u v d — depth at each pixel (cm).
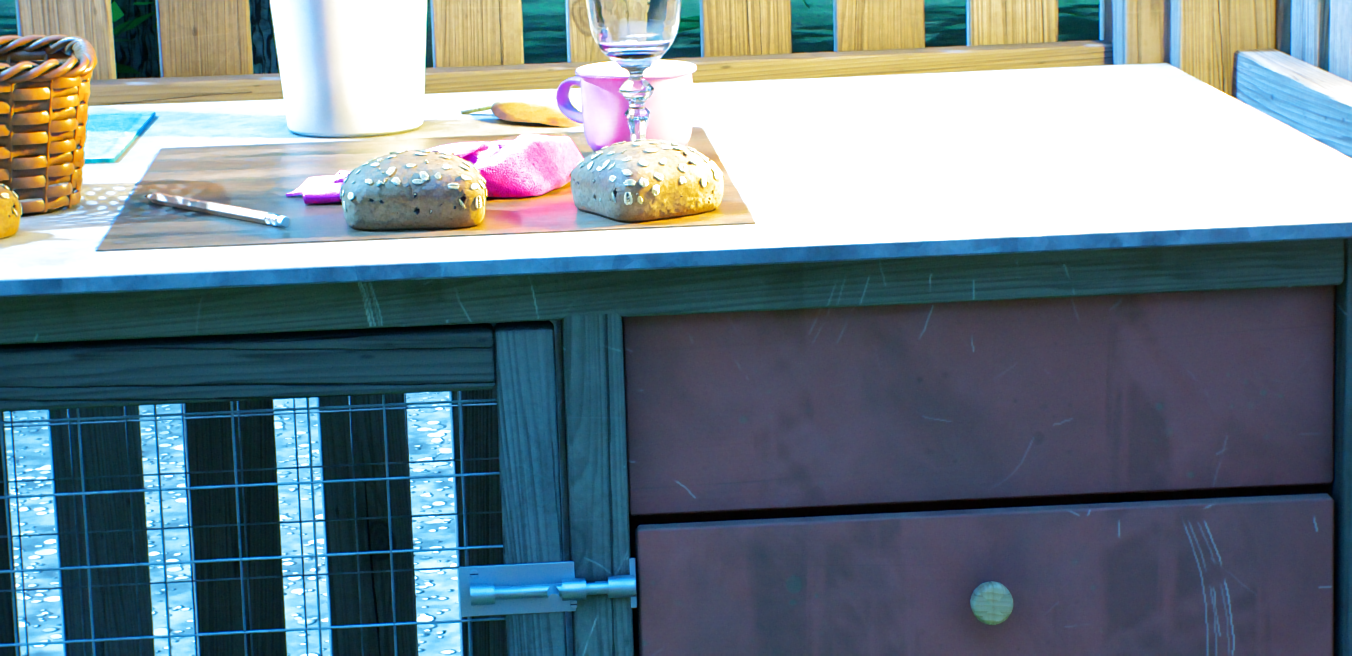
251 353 209.7
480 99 282.6
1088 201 217.9
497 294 209.6
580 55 297.0
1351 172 225.9
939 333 214.0
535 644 214.8
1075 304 214.2
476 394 302.7
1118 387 215.5
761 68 294.3
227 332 209.2
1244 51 286.3
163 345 209.5
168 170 245.4
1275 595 217.5
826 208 218.8
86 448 301.5
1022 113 261.9
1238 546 216.7
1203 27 287.0
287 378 210.2
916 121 259.5
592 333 210.5
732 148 248.2
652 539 214.1
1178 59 287.9
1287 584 217.4
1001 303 213.9
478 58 296.5
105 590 304.3
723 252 204.9
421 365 210.6
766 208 219.6
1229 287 212.7
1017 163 235.6
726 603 215.3
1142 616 217.2
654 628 215.3
